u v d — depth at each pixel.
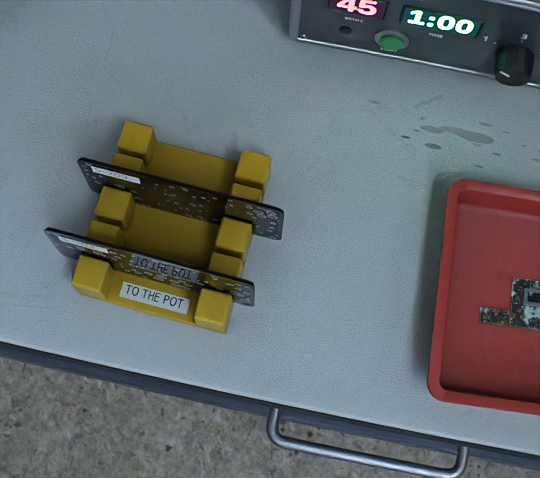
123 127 0.638
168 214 0.648
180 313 0.627
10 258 0.642
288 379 0.621
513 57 0.619
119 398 1.501
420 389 0.621
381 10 0.616
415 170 0.669
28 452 1.470
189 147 0.670
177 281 0.614
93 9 0.704
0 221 0.650
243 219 0.617
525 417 0.617
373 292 0.641
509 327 0.631
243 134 0.674
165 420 1.492
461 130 0.680
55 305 0.633
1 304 0.632
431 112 0.683
